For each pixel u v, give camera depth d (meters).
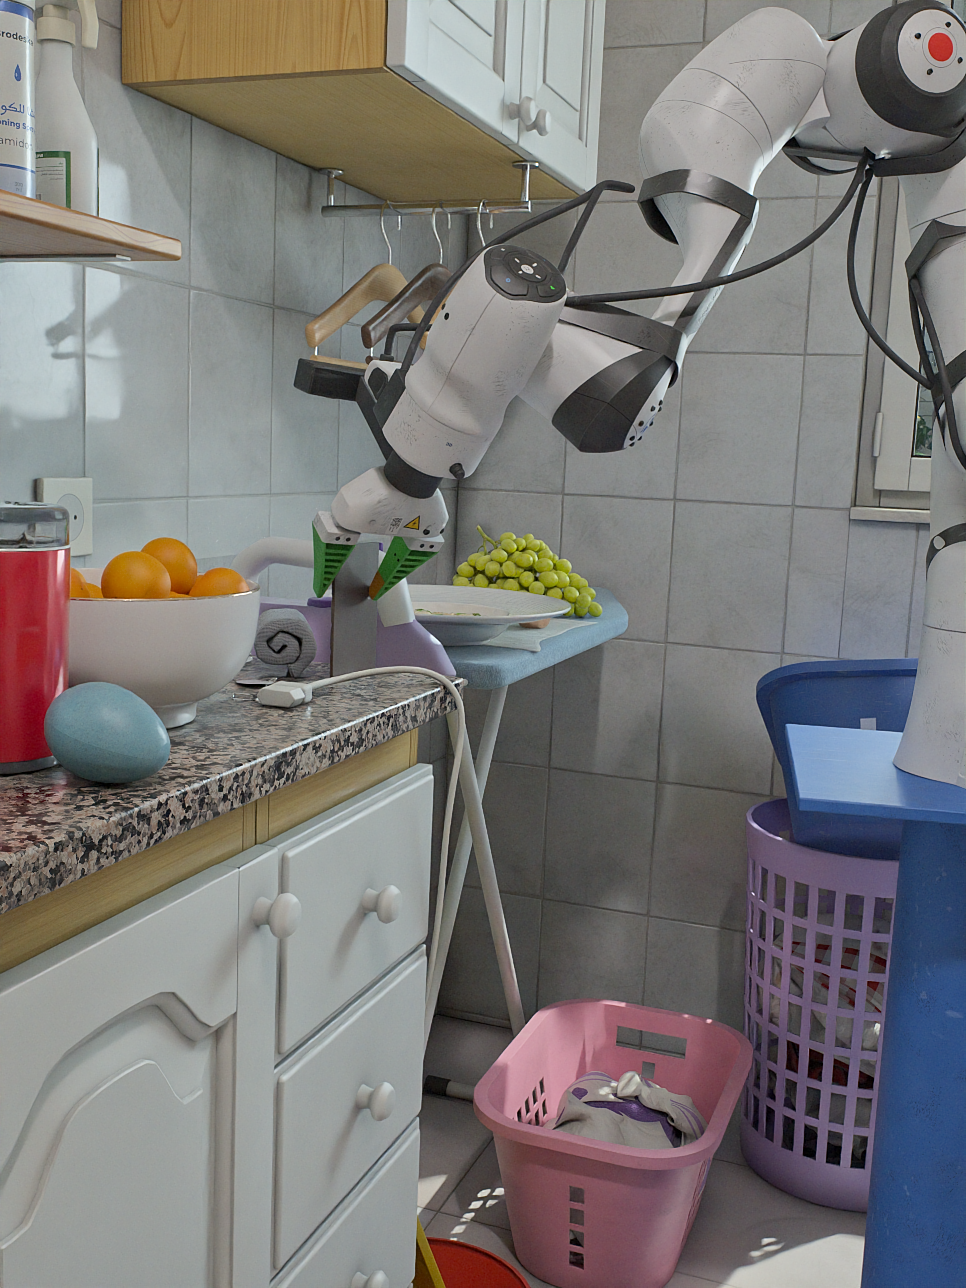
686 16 2.220
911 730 1.303
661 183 1.139
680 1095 1.968
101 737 0.788
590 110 1.914
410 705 1.133
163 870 0.878
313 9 1.355
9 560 0.801
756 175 1.158
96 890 0.811
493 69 1.583
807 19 2.155
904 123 1.146
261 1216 1.006
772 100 1.137
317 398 1.928
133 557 0.907
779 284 2.221
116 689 0.810
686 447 2.308
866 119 1.163
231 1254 0.971
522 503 2.424
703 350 2.277
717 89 1.128
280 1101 1.023
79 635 0.893
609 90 2.279
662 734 2.386
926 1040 1.309
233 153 1.664
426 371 1.068
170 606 0.907
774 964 2.015
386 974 1.211
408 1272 1.310
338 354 1.977
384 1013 1.194
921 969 1.306
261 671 1.233
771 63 1.135
